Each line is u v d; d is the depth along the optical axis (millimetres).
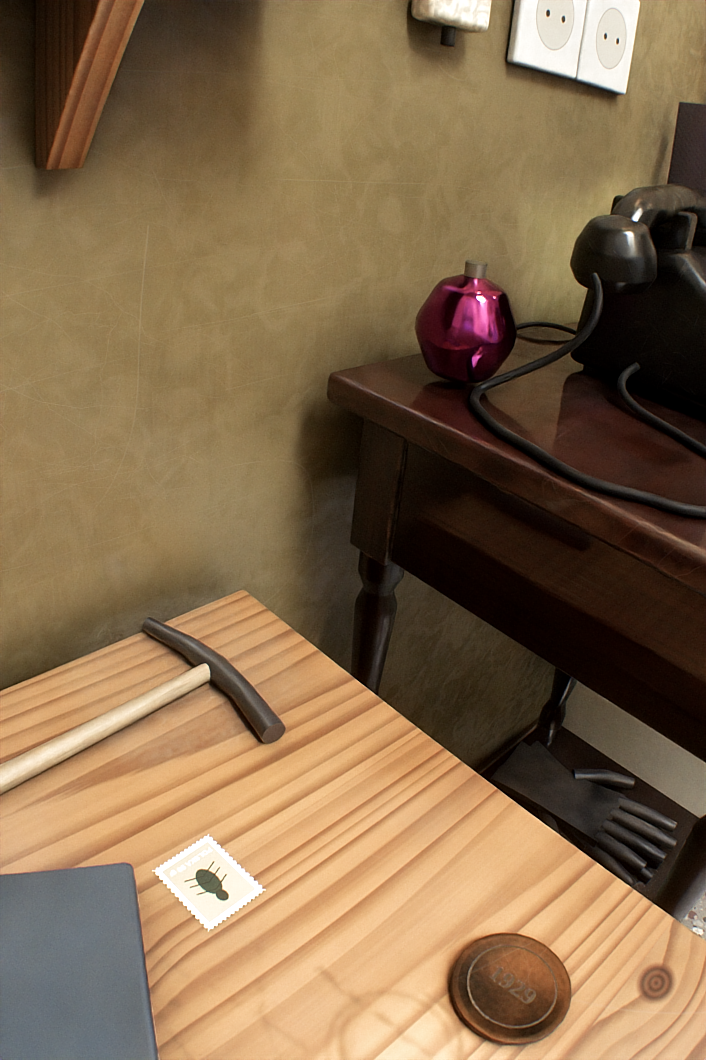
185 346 401
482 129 485
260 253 408
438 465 450
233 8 326
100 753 356
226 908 291
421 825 340
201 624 452
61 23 251
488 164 505
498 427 388
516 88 489
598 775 888
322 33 366
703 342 431
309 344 465
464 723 918
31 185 303
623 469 372
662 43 592
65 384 360
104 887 273
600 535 342
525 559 422
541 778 886
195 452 439
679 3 584
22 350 336
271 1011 255
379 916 296
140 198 343
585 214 620
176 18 310
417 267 502
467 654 831
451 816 346
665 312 442
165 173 346
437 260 513
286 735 382
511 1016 255
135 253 355
